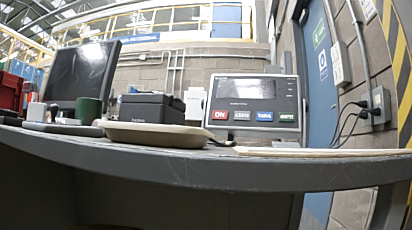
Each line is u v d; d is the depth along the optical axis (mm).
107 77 685
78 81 692
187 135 218
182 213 689
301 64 1842
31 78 2793
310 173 136
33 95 634
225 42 3776
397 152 137
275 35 2830
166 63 3906
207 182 147
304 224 1509
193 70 3811
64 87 693
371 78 611
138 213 712
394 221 144
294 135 529
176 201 696
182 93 3797
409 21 170
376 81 573
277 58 2998
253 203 658
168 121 544
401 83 229
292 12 1820
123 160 158
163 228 692
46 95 696
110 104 3969
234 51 3739
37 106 562
